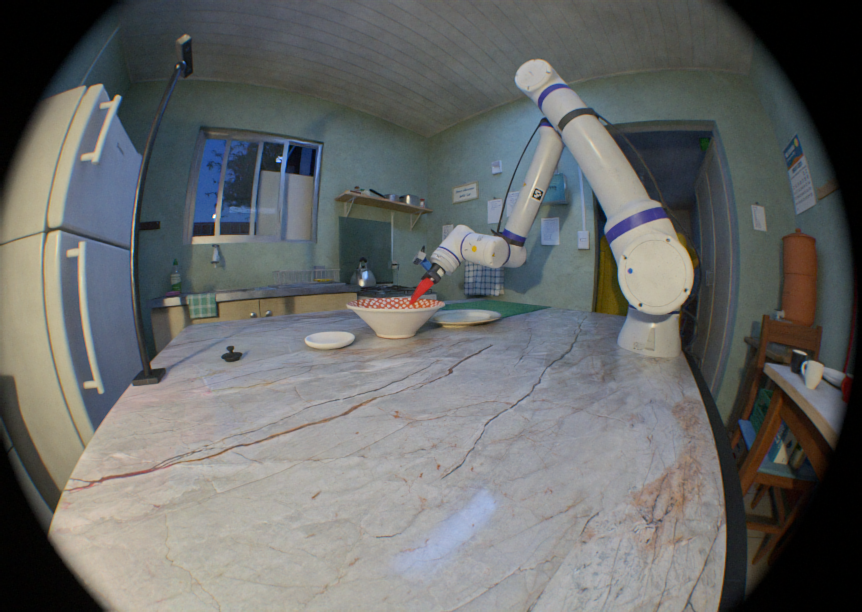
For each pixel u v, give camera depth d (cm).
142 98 55.3
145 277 94.6
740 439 45.2
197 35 43.3
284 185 168.8
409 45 101.2
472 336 69.8
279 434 23.2
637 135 148.3
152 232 93.6
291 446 21.5
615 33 52.8
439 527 13.5
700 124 60.0
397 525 13.7
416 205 211.5
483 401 32.9
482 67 119.4
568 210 144.1
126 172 35.7
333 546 11.2
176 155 92.2
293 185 173.9
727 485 7.4
